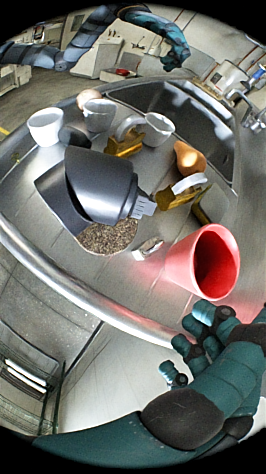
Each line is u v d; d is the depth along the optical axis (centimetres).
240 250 26.4
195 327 8.0
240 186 37.7
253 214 27.2
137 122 18.1
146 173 27.2
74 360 82.1
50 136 19.4
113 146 20.7
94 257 21.4
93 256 21.3
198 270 24.8
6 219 17.0
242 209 32.2
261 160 30.4
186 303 24.4
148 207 16.4
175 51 6.3
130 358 40.3
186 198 24.8
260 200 26.3
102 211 14.9
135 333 19.0
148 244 20.6
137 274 22.8
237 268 17.7
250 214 28.2
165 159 29.7
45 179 11.8
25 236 18.2
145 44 85.0
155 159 28.8
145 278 23.1
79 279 19.6
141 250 20.0
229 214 33.2
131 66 145.7
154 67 110.5
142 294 22.4
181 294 24.5
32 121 16.9
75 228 14.4
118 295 21.3
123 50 107.6
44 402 39.3
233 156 44.1
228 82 80.3
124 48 102.0
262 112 29.9
